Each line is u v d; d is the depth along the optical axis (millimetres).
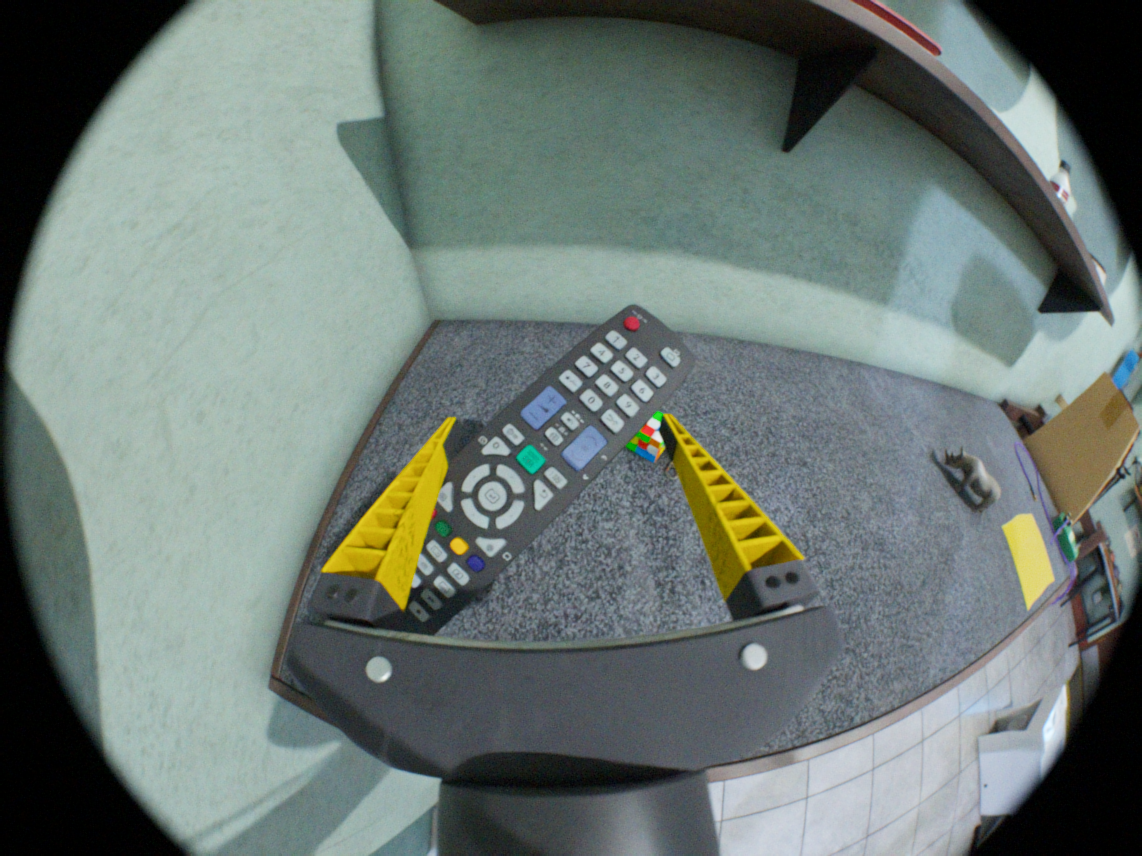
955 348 412
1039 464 314
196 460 140
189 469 133
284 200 178
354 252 298
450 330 490
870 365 489
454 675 51
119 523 67
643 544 282
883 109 179
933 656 172
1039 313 252
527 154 318
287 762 142
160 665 67
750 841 398
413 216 378
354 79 182
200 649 109
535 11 162
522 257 430
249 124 104
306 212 210
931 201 242
